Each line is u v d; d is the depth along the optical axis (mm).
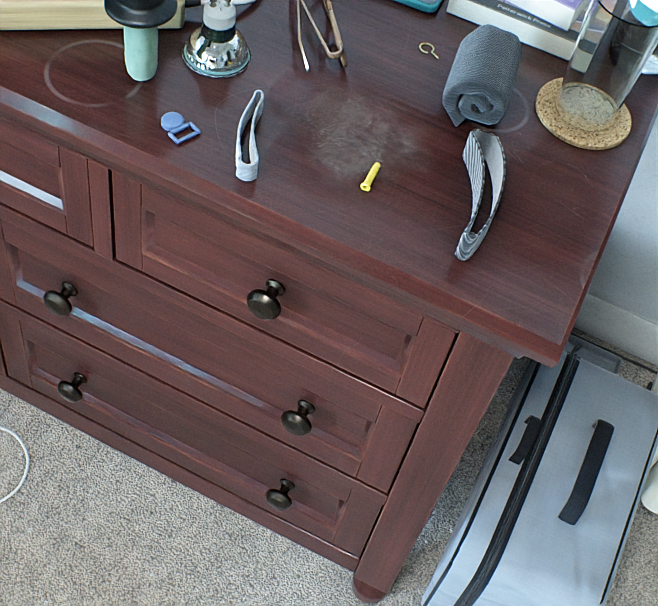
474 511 1177
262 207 806
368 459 1084
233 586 1360
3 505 1379
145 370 1164
